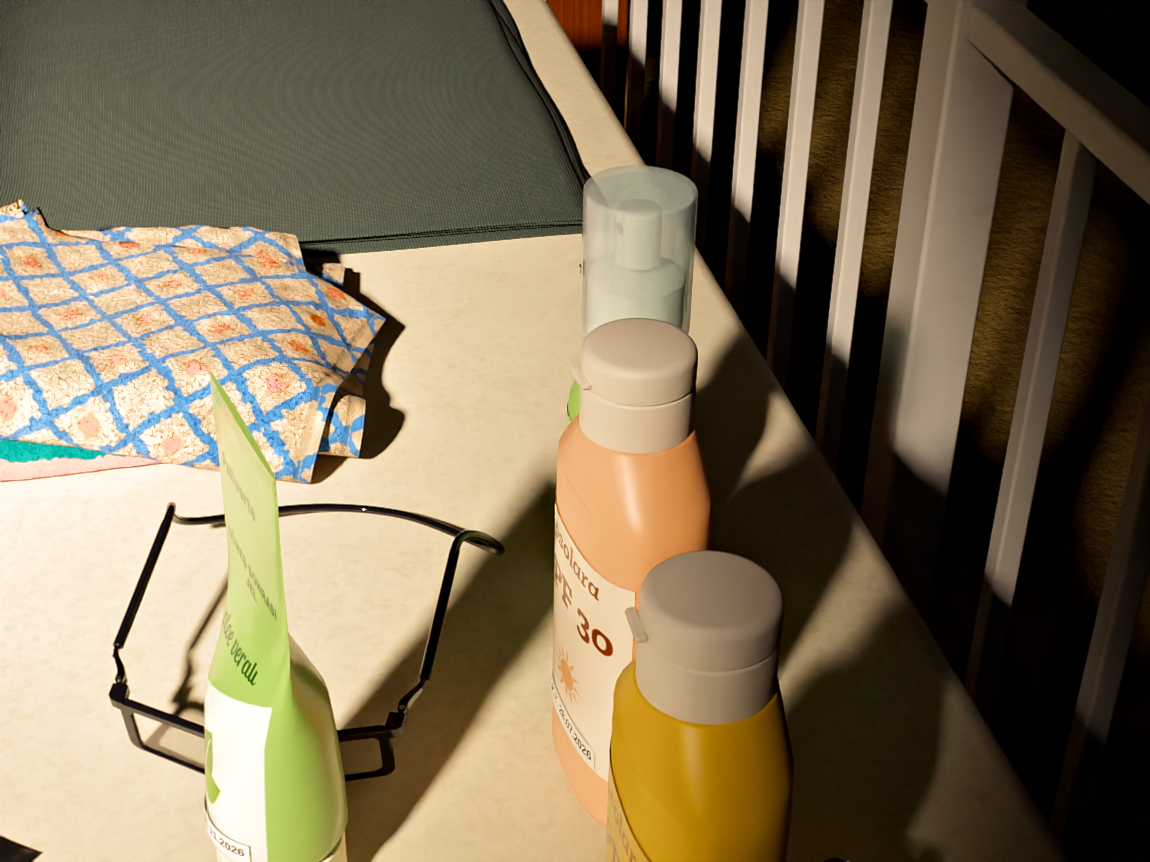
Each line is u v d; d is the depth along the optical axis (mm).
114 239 803
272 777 479
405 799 564
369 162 955
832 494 712
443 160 957
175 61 1073
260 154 962
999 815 563
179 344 715
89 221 884
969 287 1004
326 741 486
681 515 491
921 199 980
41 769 572
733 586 399
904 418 1045
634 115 1699
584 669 530
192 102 1021
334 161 956
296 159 957
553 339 812
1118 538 822
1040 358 889
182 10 1148
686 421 493
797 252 1278
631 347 488
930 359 1026
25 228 779
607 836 454
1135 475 801
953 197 970
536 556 673
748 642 388
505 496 706
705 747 398
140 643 626
